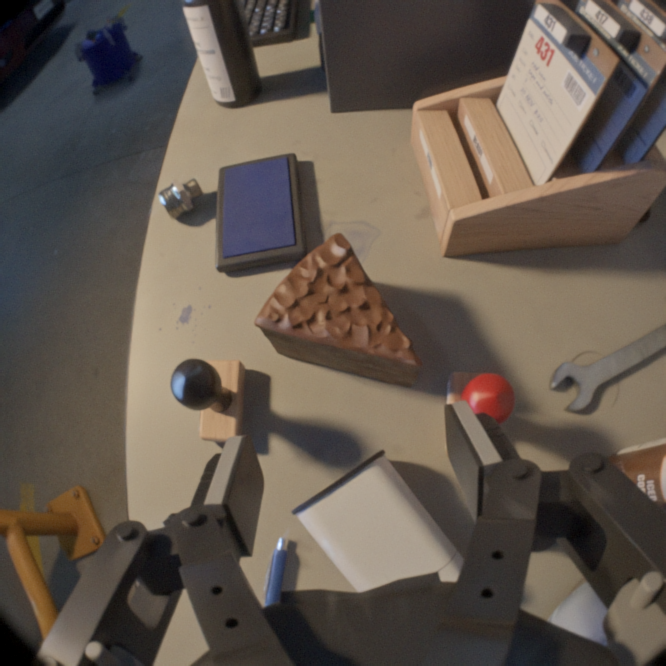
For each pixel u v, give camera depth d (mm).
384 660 50
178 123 430
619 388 294
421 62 352
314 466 288
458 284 334
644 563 53
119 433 1210
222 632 53
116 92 1936
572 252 341
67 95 2039
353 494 239
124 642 59
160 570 83
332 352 269
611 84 211
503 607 51
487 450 102
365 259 346
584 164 272
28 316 1395
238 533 100
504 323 320
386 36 322
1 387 1281
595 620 157
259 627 54
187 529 86
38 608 625
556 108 240
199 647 232
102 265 1454
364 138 398
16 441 1196
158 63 2010
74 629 51
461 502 272
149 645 67
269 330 261
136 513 275
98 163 1689
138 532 85
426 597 62
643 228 350
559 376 293
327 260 272
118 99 1898
